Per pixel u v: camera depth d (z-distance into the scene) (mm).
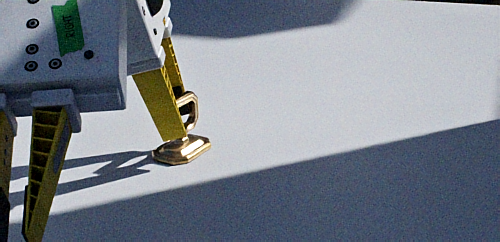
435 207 827
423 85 1122
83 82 595
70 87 598
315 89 1114
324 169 904
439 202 836
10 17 619
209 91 1112
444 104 1062
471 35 1310
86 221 812
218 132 994
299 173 896
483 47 1258
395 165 910
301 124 1012
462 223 799
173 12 1444
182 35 1329
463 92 1097
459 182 873
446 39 1294
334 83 1132
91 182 884
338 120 1021
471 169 899
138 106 1069
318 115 1036
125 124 1019
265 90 1113
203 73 1174
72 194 861
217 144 964
